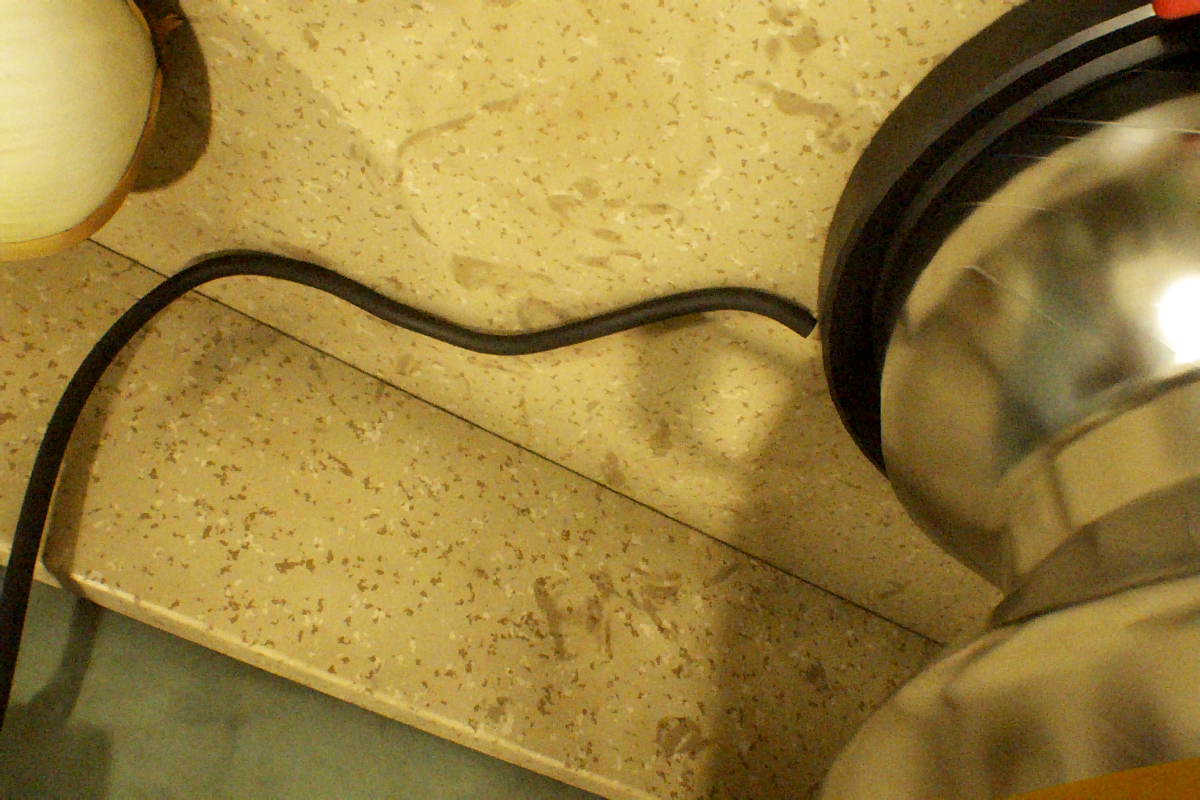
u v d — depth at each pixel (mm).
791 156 259
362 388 339
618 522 365
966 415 224
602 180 273
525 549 339
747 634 368
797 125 252
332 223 298
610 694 328
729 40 238
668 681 341
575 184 275
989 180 222
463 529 331
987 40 222
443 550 324
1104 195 194
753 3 231
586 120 260
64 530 269
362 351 337
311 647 287
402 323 314
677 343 313
